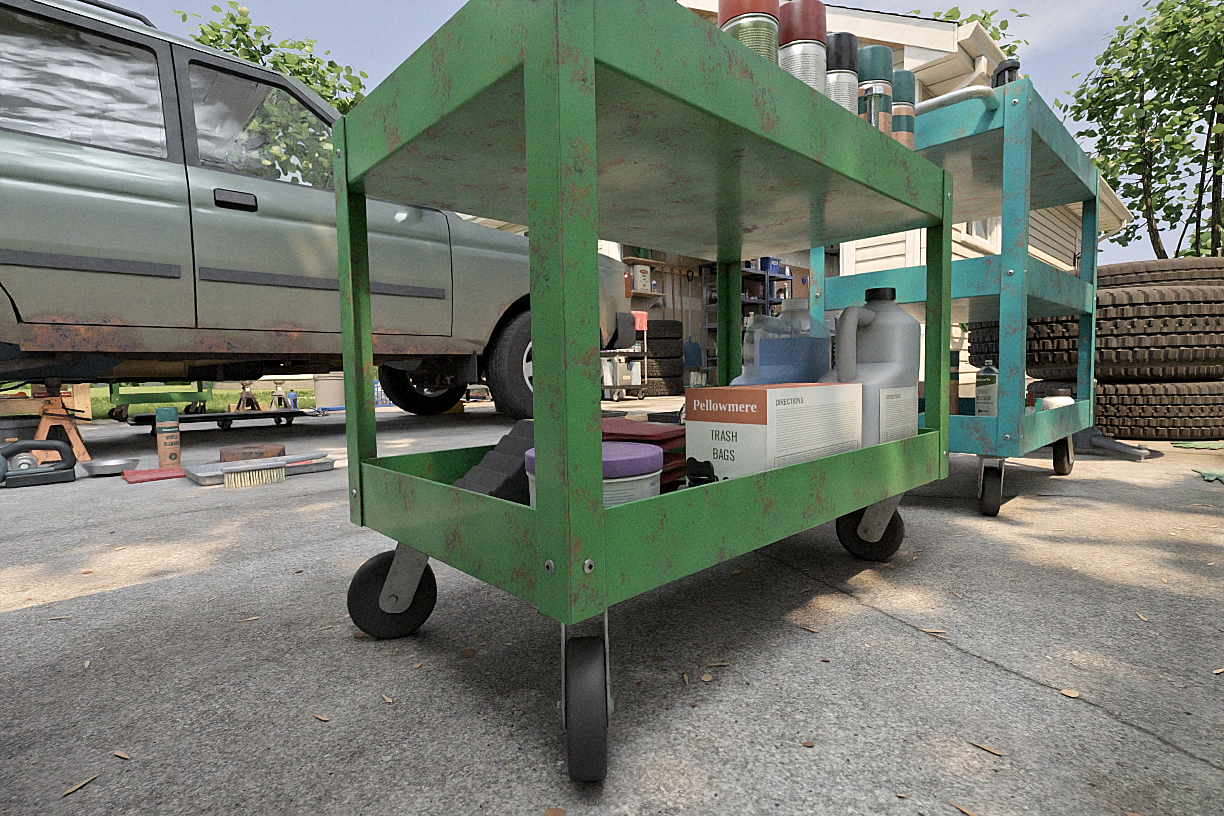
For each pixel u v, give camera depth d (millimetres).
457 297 3030
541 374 412
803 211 813
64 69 2688
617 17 423
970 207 1638
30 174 1965
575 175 398
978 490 1223
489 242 3152
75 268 2039
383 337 2804
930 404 937
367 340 714
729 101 517
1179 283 2232
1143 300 1663
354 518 697
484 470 711
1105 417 2376
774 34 620
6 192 1927
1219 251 3500
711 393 640
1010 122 1080
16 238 1944
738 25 616
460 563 519
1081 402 1516
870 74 800
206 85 2815
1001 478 1178
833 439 696
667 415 3494
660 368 7161
